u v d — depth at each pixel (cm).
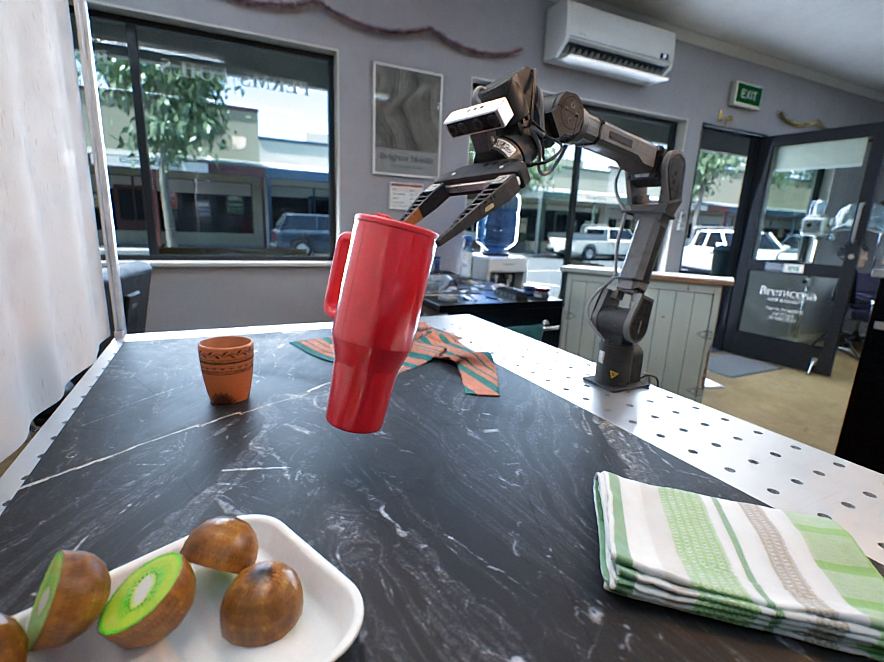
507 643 31.7
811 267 389.0
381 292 46.0
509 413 71.0
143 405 68.5
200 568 35.8
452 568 38.5
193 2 218.4
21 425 56.6
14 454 214.8
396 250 45.6
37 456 53.8
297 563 36.0
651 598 34.8
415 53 267.2
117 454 54.4
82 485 48.0
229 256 257.6
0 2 60.1
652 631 33.1
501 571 38.3
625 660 30.8
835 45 359.0
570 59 291.3
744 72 384.4
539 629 32.9
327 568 34.2
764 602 33.5
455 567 38.6
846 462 60.2
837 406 320.1
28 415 61.4
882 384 174.3
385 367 48.6
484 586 36.7
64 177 78.9
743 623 33.7
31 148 68.4
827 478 56.0
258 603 29.6
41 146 71.8
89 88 95.0
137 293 162.1
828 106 442.7
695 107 369.8
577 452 59.4
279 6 229.6
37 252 65.5
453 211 299.9
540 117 60.6
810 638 32.6
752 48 371.1
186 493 47.3
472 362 94.0
